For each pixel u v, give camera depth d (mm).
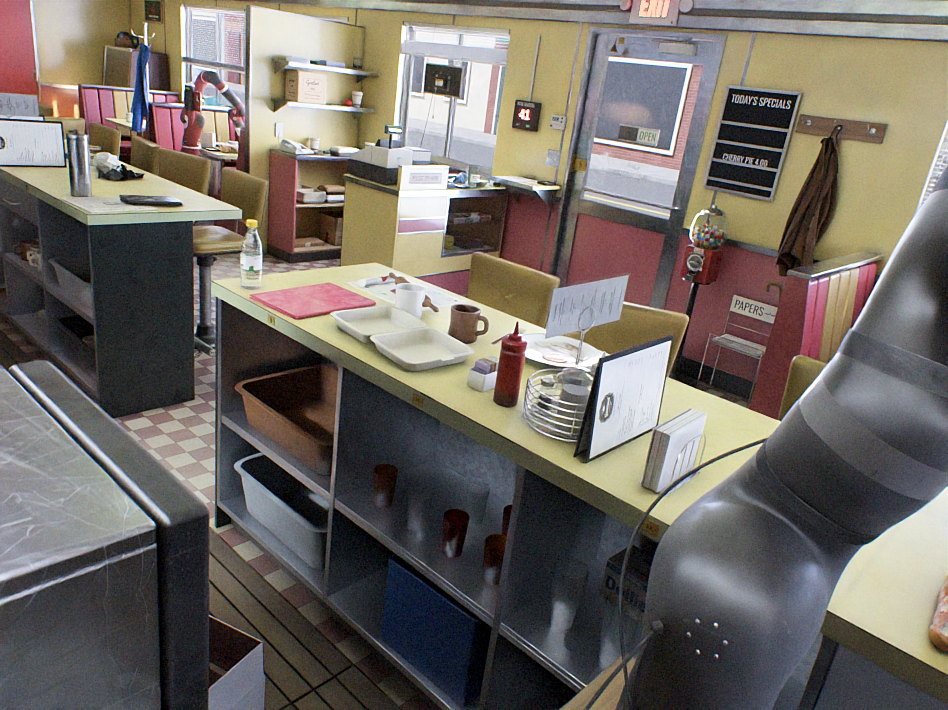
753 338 4461
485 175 5666
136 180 3758
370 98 6465
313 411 2571
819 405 641
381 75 6316
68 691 357
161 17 8715
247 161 5974
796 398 2203
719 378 4652
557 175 5239
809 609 682
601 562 1959
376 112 6443
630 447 1588
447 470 2312
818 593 696
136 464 411
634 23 4599
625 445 1594
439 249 5195
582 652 1635
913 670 1072
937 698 1057
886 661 1096
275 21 5746
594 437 1486
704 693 691
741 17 4153
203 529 385
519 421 1639
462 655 1841
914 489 605
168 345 3385
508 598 1683
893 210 3833
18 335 4042
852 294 3680
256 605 2310
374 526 1980
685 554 709
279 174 6030
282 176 6005
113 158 3878
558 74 5087
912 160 3738
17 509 359
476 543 1967
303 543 2308
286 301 2191
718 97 4353
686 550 712
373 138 6531
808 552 711
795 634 672
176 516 373
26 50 8580
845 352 639
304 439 2180
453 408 1659
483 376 1750
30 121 3666
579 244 5274
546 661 1611
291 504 2627
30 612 329
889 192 3831
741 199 4364
